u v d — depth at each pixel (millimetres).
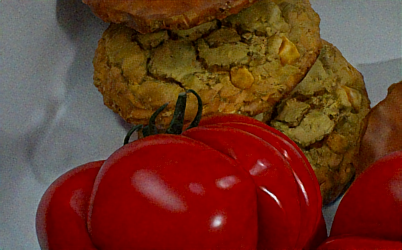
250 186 316
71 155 435
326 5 457
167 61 408
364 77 440
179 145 321
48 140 439
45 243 337
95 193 321
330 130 413
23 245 413
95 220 316
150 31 403
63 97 446
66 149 437
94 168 343
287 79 402
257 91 398
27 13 422
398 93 401
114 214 312
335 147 412
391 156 357
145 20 396
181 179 311
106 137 438
